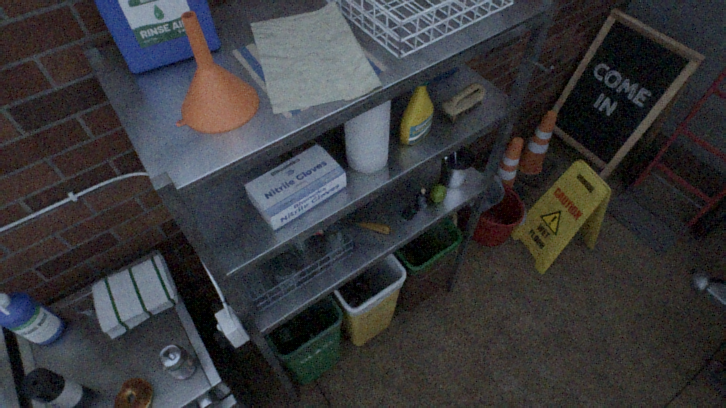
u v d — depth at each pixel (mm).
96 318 1316
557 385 2061
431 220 1515
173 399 1183
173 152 776
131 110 839
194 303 1532
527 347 2165
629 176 2631
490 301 2305
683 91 2476
